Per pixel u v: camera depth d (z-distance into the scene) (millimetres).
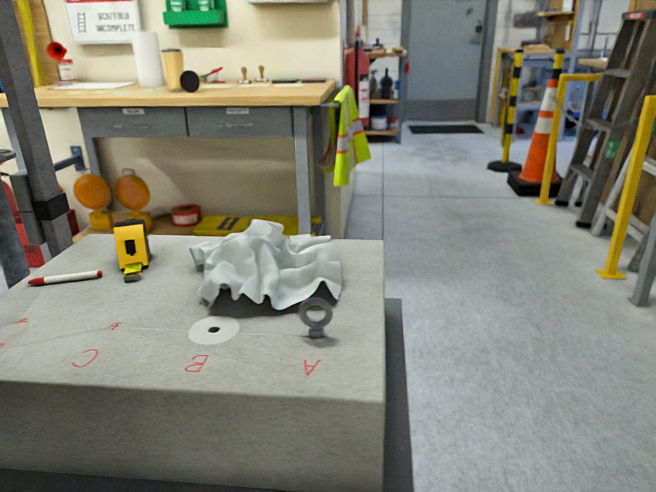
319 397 528
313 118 2364
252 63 2358
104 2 2263
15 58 856
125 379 561
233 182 2618
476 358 1772
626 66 2827
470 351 1811
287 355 596
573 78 2967
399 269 2440
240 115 1886
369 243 904
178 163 2607
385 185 3759
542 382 1645
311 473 574
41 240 974
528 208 3220
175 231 2440
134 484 605
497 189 3609
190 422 560
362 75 2483
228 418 552
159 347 617
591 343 1841
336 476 571
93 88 2144
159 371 573
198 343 623
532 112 5837
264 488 593
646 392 1591
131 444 585
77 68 2456
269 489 594
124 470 605
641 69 2539
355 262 831
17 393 570
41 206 943
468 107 6210
